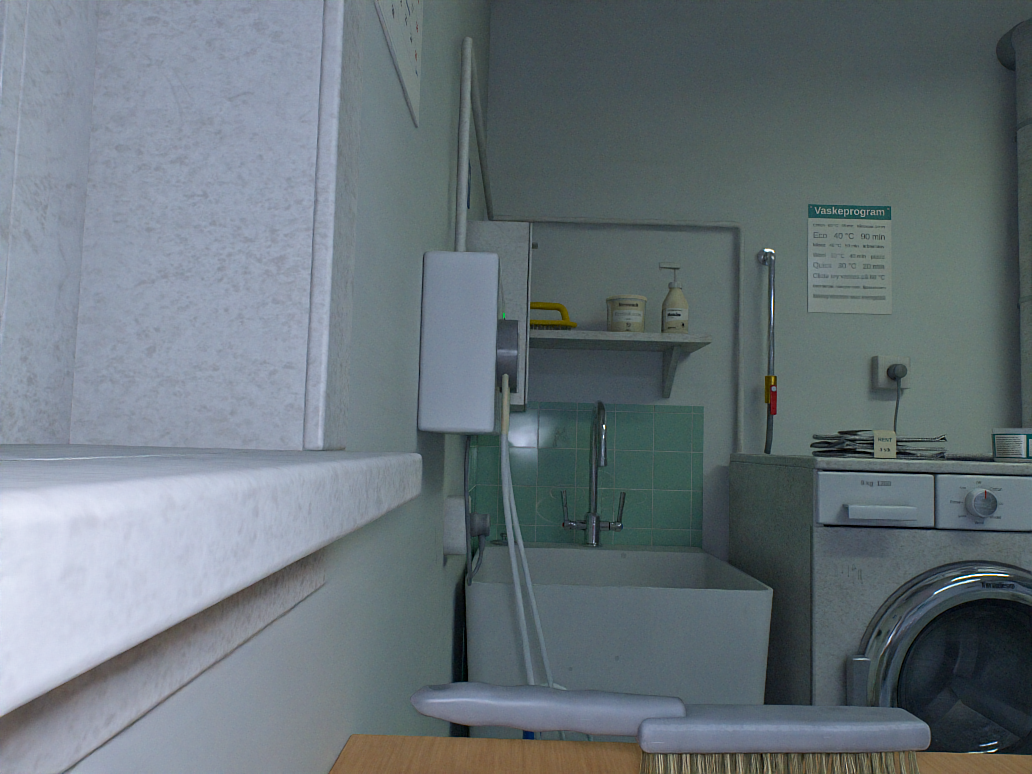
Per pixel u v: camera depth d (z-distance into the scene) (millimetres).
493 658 1362
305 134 408
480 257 843
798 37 2067
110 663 195
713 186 2039
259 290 402
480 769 481
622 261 2026
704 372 2005
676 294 1887
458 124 1226
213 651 262
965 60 2060
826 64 2061
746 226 2031
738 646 1359
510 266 1414
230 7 413
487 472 1987
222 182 407
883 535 1384
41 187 369
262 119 409
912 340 2008
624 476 1985
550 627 1362
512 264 1415
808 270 2020
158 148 408
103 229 405
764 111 2053
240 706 318
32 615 85
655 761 405
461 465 1491
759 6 2073
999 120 2048
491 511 1980
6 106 342
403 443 742
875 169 2040
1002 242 2025
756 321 2014
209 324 401
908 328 2010
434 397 832
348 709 527
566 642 1362
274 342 400
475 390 832
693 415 1995
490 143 2051
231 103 410
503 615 1363
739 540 1850
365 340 550
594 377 2005
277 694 368
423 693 402
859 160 2042
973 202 2033
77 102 396
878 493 1385
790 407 1997
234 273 403
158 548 115
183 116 409
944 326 2010
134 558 108
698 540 1973
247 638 296
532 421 1996
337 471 228
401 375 718
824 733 407
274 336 401
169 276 403
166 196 406
